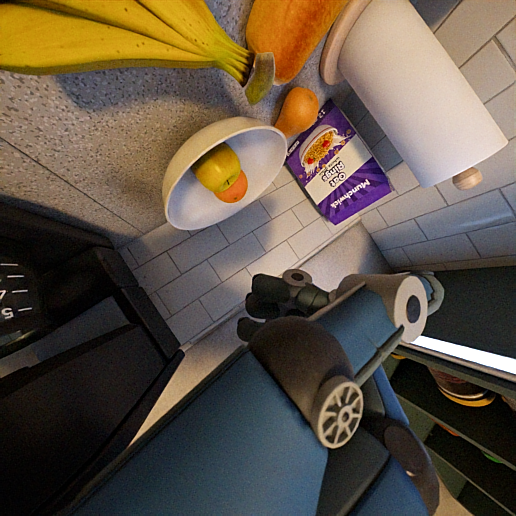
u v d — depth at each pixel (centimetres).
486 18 21.7
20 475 9.8
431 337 30.8
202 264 44.0
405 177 40.4
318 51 24.3
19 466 9.9
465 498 47.8
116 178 23.6
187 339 40.6
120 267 30.3
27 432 10.5
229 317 43.4
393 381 49.1
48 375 12.5
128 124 18.5
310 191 47.6
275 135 25.9
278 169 34.6
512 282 30.0
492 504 44.5
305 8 14.1
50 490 10.2
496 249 33.7
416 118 22.1
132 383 18.2
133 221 34.4
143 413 17.1
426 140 22.4
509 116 24.5
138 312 27.4
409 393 43.9
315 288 12.3
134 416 16.1
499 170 28.1
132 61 11.9
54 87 12.9
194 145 18.6
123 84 15.3
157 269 41.4
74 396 13.0
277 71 18.1
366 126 41.0
